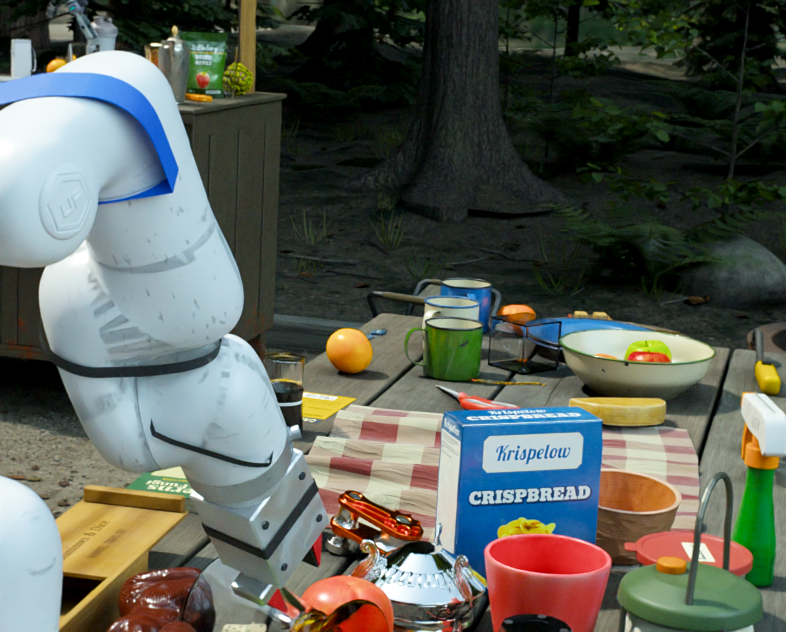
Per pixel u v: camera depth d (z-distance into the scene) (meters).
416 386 2.438
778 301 7.061
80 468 4.498
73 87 0.936
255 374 1.095
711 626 1.156
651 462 2.074
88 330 1.032
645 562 1.551
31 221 0.895
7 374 5.469
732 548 1.590
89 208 0.926
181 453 1.098
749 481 1.674
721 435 2.254
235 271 1.055
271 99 5.163
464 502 1.596
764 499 1.670
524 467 1.608
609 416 2.231
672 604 1.164
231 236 4.970
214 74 4.962
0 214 0.890
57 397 5.214
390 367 2.548
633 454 2.136
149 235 0.994
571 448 1.621
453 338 2.462
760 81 7.650
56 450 4.651
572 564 1.500
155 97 0.965
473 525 1.604
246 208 5.075
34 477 4.384
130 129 0.951
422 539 1.770
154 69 0.978
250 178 5.083
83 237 0.933
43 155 0.898
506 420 1.610
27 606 0.931
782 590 1.678
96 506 1.680
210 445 1.094
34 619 0.937
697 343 2.506
